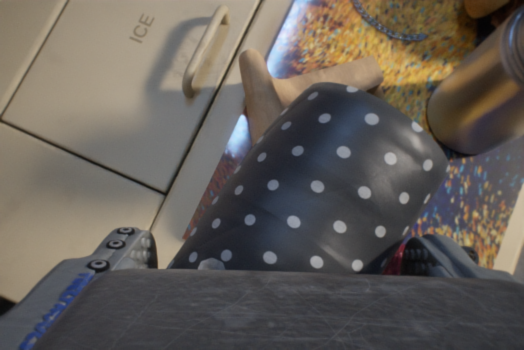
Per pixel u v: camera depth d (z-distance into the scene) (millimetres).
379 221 109
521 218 344
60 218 346
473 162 349
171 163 355
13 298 336
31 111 363
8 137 358
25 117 362
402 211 112
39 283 87
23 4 379
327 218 104
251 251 105
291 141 111
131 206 348
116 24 376
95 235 344
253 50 311
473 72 278
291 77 363
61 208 348
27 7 379
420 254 111
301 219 105
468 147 331
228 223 111
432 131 353
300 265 104
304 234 104
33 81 368
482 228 339
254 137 309
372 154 106
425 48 366
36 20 376
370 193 106
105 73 368
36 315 75
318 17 372
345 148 106
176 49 372
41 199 349
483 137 307
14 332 70
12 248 343
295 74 363
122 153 356
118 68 369
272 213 106
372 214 107
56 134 359
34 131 360
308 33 369
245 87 313
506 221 340
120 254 101
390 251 116
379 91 359
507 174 347
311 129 110
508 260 338
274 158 112
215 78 367
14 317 75
